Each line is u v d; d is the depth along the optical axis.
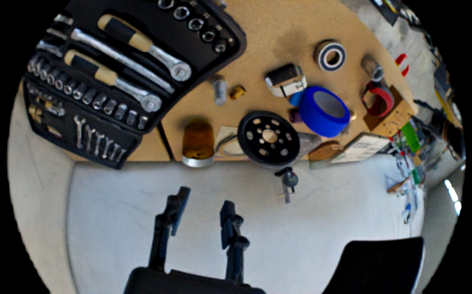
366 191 0.695
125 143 0.341
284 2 0.114
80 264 0.216
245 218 0.510
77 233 0.286
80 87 0.130
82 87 0.135
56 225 0.194
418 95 0.856
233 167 0.596
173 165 0.549
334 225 0.551
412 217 0.680
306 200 0.588
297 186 0.612
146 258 0.362
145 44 0.128
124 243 0.361
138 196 0.460
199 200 0.509
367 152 0.636
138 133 0.288
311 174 0.658
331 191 0.637
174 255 0.396
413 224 0.678
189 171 0.552
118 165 0.448
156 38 0.140
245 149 0.282
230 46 0.166
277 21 0.148
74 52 0.068
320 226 0.540
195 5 0.100
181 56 0.181
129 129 0.269
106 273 0.265
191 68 0.191
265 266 0.432
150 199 0.468
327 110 0.294
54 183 0.244
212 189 0.538
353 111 0.327
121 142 0.333
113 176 0.463
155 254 0.069
